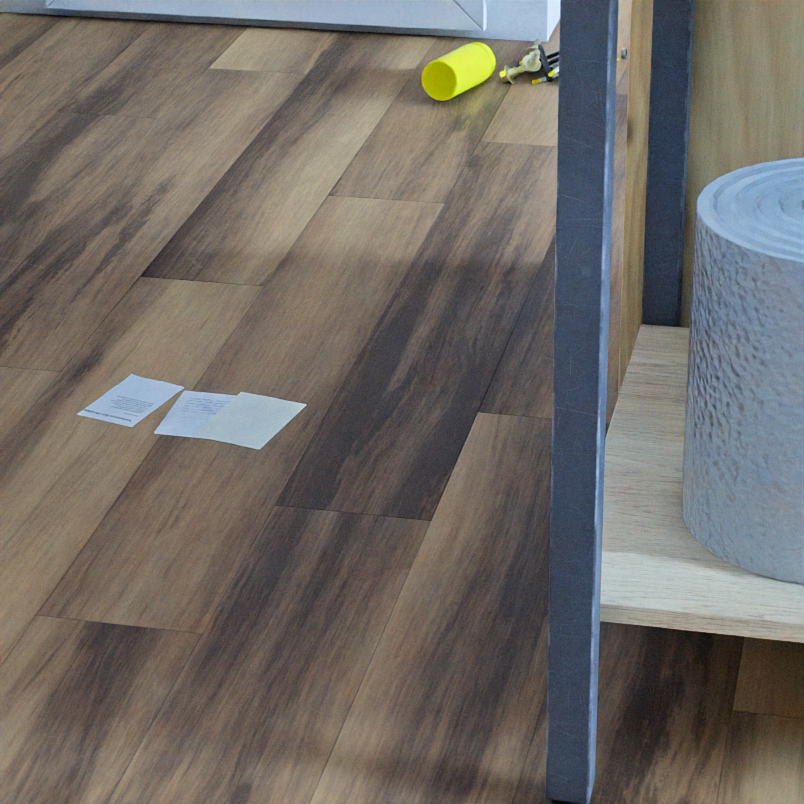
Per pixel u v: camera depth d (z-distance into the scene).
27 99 3.820
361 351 2.900
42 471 2.617
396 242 3.227
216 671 2.234
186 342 2.931
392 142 3.603
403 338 2.933
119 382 2.827
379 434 2.689
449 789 2.054
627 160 2.466
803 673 2.217
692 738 2.121
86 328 2.975
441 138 3.617
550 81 3.840
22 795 2.055
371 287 3.084
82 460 2.640
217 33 4.142
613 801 2.034
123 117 3.729
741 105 2.412
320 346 2.915
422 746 2.115
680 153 2.387
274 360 2.879
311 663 2.245
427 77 3.744
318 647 2.271
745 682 2.204
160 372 2.851
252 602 2.350
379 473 2.601
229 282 3.106
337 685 2.209
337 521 2.502
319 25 4.153
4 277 3.132
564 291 1.795
